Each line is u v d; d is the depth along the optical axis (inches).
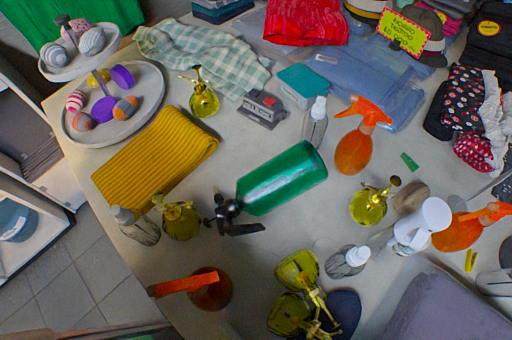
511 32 27.39
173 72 33.08
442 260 20.62
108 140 25.17
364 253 15.04
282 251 21.56
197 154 24.49
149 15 49.18
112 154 26.51
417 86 30.36
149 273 20.41
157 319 42.72
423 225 13.47
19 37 33.61
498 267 19.97
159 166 24.30
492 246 21.00
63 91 32.46
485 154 22.83
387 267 20.61
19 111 34.50
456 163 25.86
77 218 52.39
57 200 45.96
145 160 24.66
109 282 45.70
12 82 28.28
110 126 26.84
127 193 22.83
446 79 33.27
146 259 21.01
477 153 23.76
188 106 29.78
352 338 17.82
